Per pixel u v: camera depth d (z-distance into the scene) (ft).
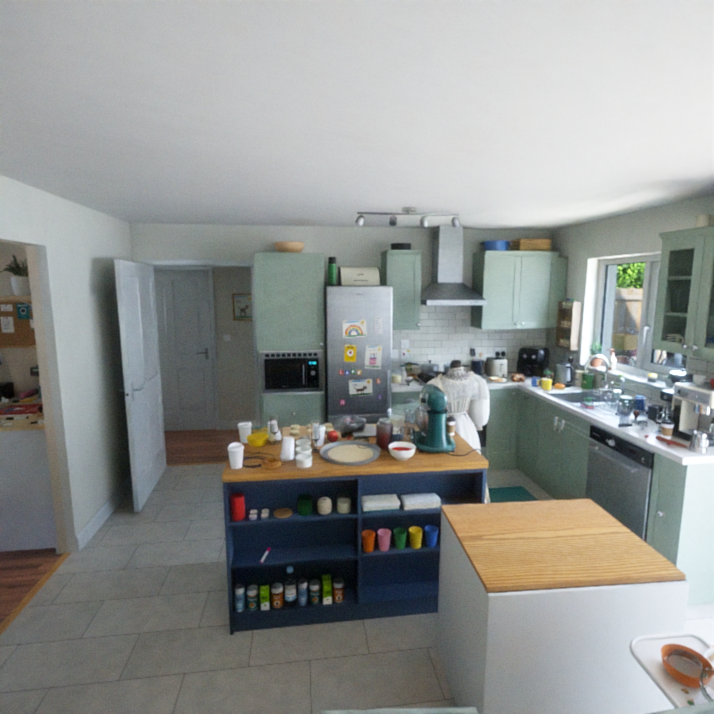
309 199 10.293
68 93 4.648
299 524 8.292
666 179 8.392
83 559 10.167
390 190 9.337
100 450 11.758
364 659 7.434
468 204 10.930
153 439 13.995
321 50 3.805
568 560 5.804
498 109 5.074
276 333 13.305
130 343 11.905
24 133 5.858
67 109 5.067
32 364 14.314
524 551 6.000
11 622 8.250
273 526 8.233
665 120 5.412
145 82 4.399
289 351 13.472
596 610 5.401
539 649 5.411
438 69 4.139
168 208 11.464
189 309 18.541
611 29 3.497
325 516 7.873
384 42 3.681
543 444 13.211
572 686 5.534
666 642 4.817
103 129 5.711
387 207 11.337
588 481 11.054
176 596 8.950
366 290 13.176
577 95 4.704
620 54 3.874
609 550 6.022
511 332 16.219
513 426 14.713
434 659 7.434
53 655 7.519
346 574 8.563
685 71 4.180
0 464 10.188
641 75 4.259
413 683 6.984
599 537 6.333
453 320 15.873
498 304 14.956
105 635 7.949
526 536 6.359
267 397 13.523
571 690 5.541
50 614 8.460
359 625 8.181
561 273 15.063
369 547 8.133
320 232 14.871
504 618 5.304
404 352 15.779
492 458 14.784
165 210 11.763
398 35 3.579
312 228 14.819
